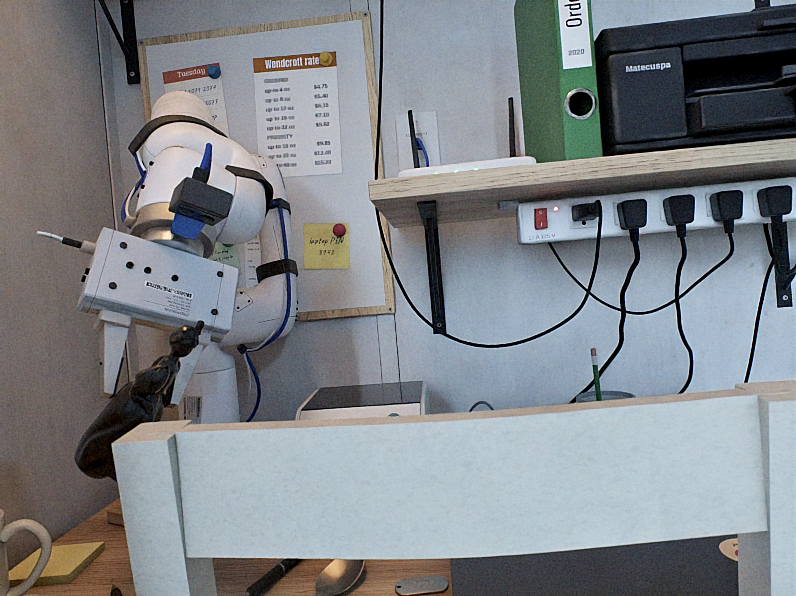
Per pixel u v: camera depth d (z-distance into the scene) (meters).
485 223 0.903
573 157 0.587
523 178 0.572
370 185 0.585
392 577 0.539
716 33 0.554
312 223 0.912
